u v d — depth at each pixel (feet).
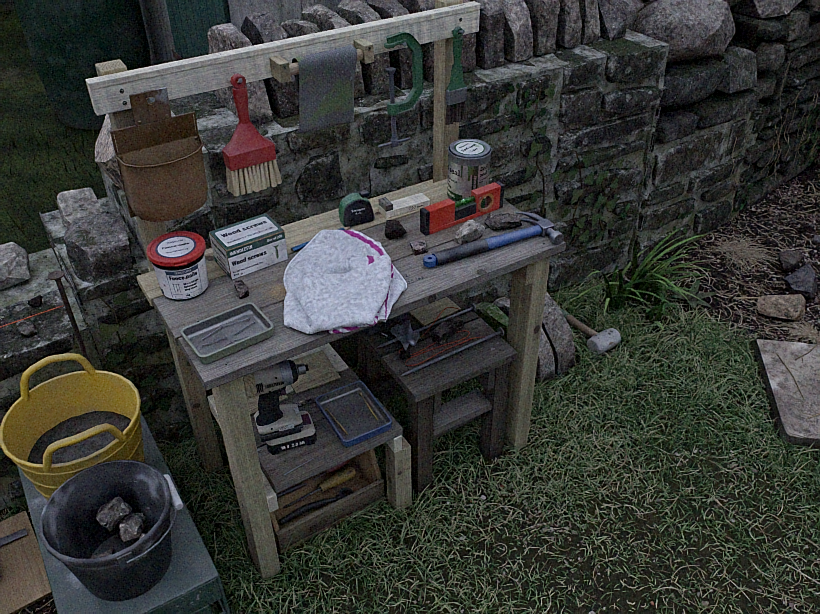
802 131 10.540
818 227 9.969
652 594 5.824
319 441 5.768
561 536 6.215
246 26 6.357
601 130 7.815
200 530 6.262
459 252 5.414
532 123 7.337
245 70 4.899
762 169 10.170
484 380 6.258
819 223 10.050
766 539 6.183
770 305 8.409
